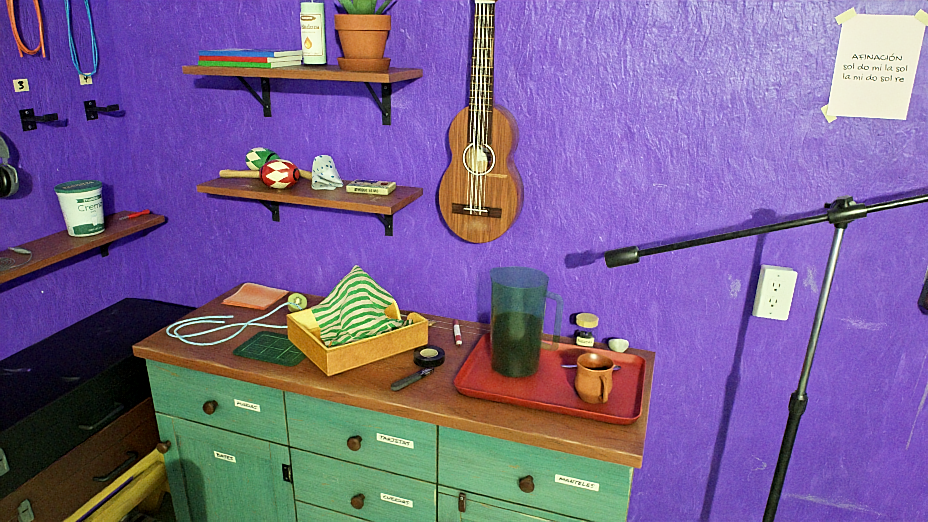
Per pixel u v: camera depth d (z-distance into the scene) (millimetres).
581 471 1273
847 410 1496
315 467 1513
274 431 1518
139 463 1695
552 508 1327
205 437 1607
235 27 1688
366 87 1624
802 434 1552
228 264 1965
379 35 1441
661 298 1556
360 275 1626
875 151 1301
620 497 1264
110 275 1938
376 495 1478
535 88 1488
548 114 1498
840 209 1033
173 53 1778
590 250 1574
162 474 1979
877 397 1463
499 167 1474
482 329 1680
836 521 1597
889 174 1307
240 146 1807
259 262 1923
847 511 1579
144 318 1822
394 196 1577
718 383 1580
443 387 1411
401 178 1677
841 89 1283
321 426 1462
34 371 1532
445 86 1556
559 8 1412
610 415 1277
